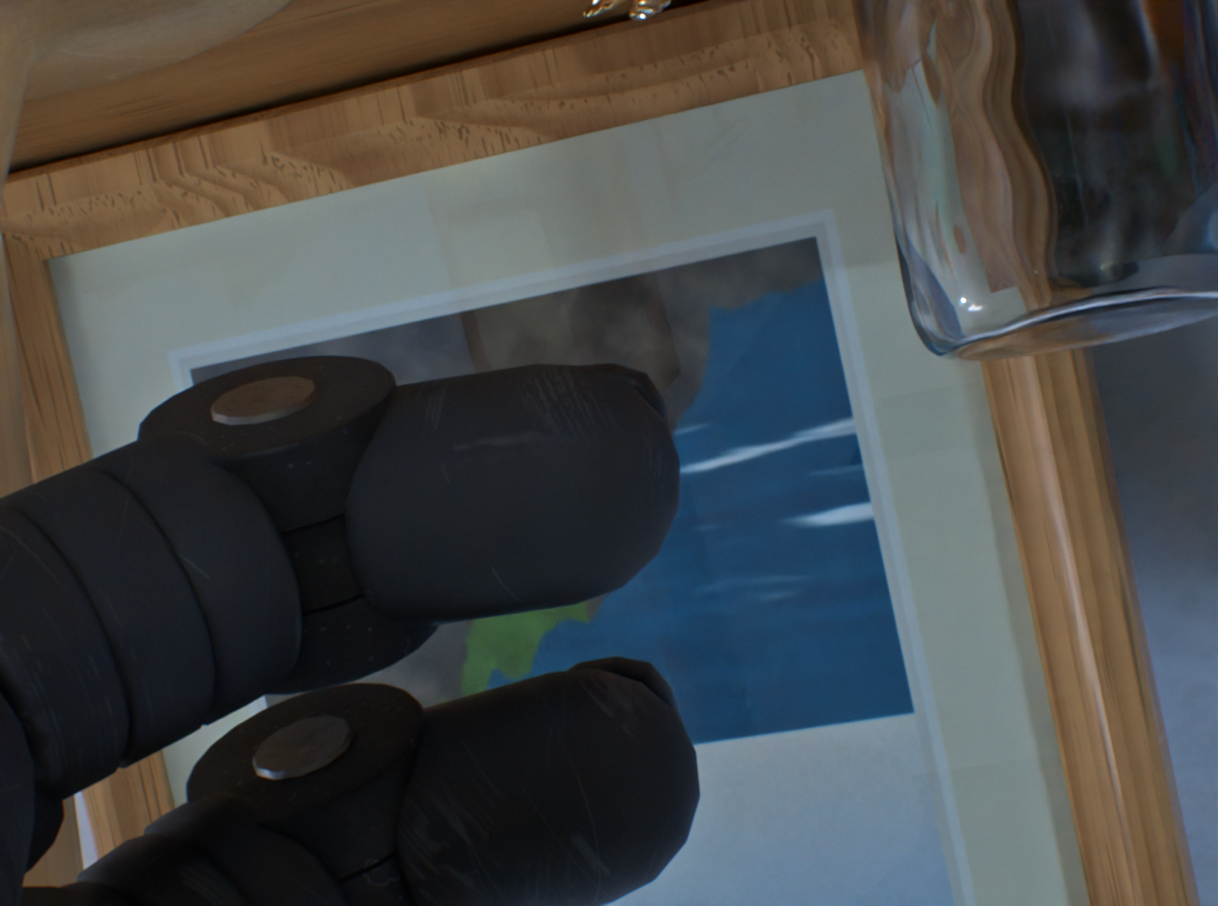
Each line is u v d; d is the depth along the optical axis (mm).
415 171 482
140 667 158
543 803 171
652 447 171
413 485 168
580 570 170
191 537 161
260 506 165
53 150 504
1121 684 450
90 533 159
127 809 520
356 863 171
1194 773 488
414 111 476
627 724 174
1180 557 491
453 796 172
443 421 169
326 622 171
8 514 159
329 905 169
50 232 508
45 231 508
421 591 170
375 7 436
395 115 477
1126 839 454
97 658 156
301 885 168
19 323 512
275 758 177
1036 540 455
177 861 167
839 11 448
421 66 483
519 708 175
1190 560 490
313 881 169
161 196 497
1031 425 450
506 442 168
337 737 177
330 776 173
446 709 178
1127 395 496
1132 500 495
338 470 168
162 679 160
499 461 167
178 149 493
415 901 174
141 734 162
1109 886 459
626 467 169
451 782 173
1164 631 491
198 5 354
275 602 165
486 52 480
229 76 468
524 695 177
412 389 173
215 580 162
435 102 474
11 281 511
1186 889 453
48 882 320
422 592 170
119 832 520
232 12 365
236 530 163
